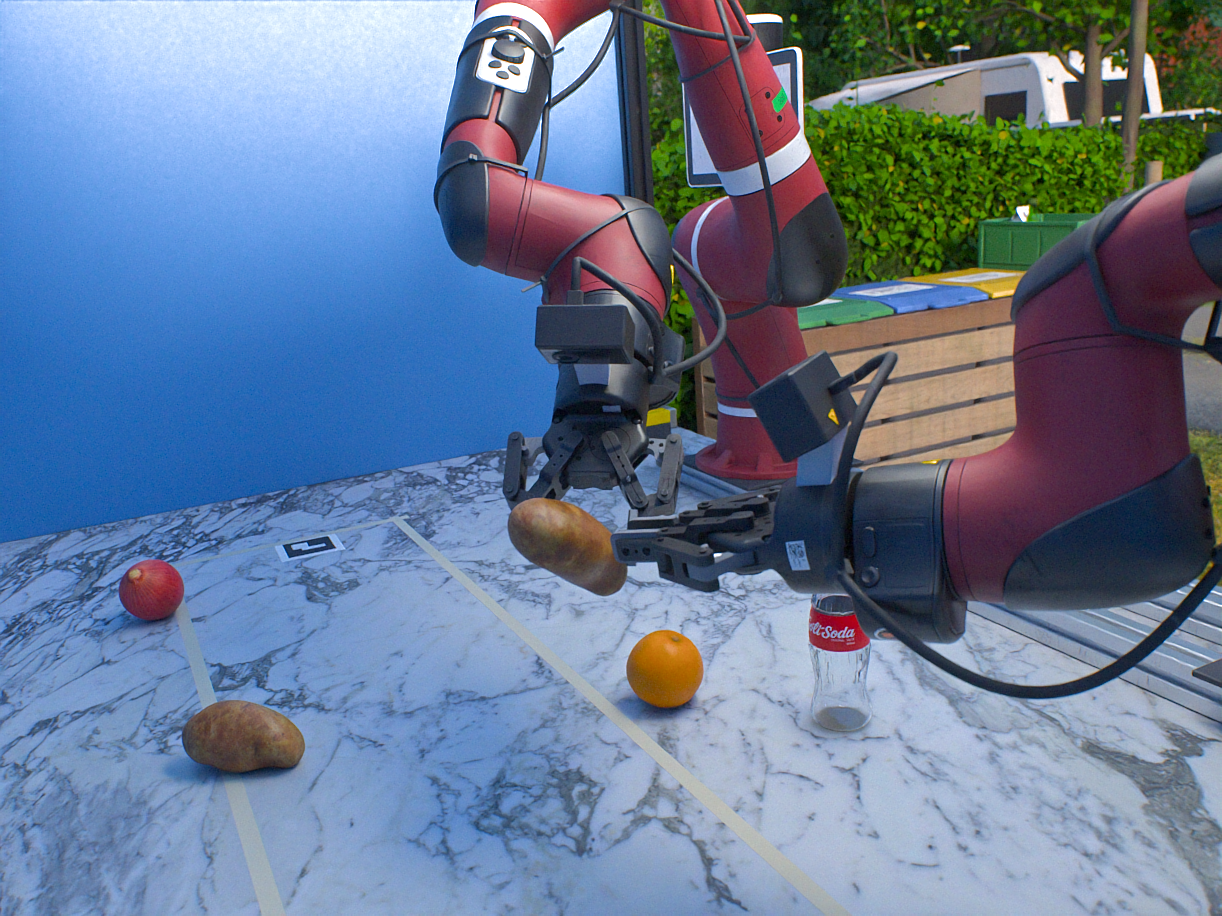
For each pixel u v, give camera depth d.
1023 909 0.680
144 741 0.978
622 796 0.835
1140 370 0.543
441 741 0.938
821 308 2.978
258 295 1.693
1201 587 0.552
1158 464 0.537
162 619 1.262
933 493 0.592
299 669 1.102
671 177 3.358
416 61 1.725
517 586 1.280
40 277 1.553
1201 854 0.718
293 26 1.633
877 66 22.423
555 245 0.884
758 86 1.145
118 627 1.248
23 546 1.580
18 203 1.521
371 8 1.678
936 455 3.162
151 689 1.082
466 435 1.899
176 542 1.544
